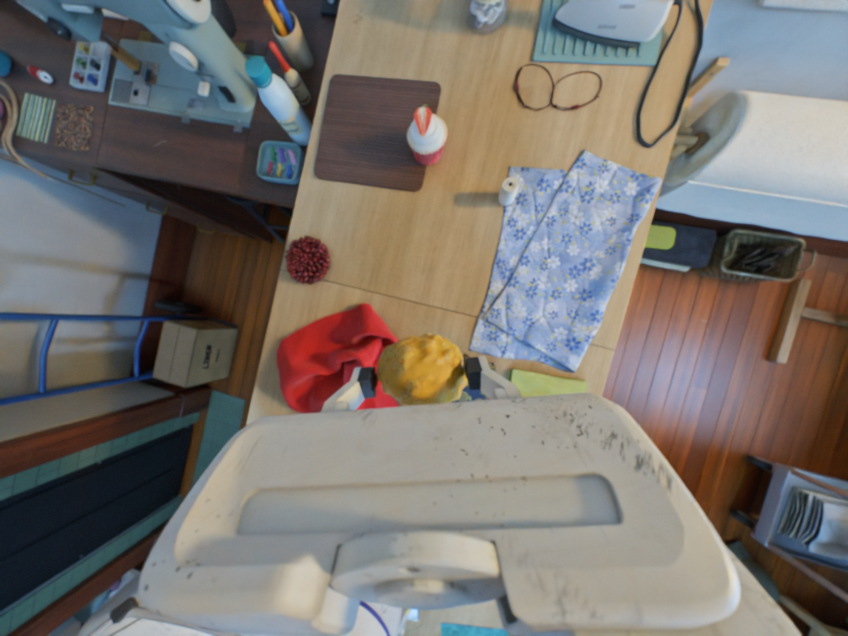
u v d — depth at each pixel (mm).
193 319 1362
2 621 872
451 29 423
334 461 102
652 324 1157
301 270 441
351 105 442
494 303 413
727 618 63
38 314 838
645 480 81
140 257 1252
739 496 1115
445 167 425
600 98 394
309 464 103
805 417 1082
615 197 390
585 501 81
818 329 1074
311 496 94
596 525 73
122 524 1201
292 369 421
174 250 1378
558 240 401
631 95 388
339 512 88
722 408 1122
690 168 590
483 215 418
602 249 392
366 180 439
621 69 389
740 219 670
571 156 399
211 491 95
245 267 1424
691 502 75
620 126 390
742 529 1114
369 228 443
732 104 521
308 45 537
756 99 492
